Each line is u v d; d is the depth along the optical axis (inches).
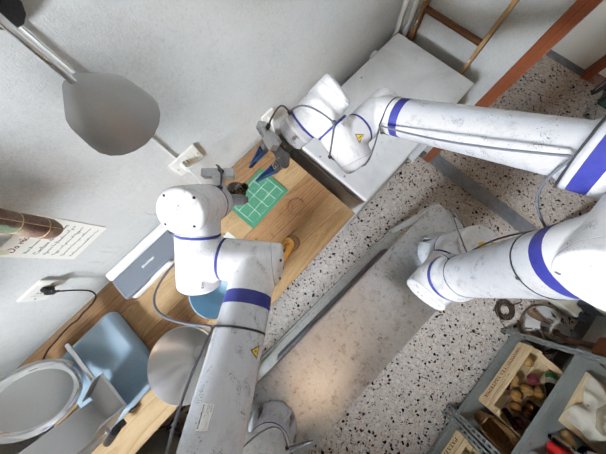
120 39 18.72
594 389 44.66
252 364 15.28
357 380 38.36
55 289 30.96
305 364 39.03
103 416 30.29
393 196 76.57
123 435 33.61
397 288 41.33
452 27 44.66
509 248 17.47
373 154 43.51
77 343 33.89
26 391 28.07
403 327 39.94
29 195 21.44
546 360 58.00
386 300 40.94
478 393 59.87
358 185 42.27
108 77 13.62
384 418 63.19
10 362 34.50
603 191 13.60
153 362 24.61
